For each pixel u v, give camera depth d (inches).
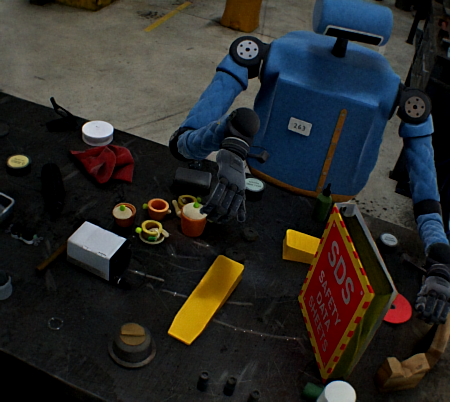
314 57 58.10
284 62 59.73
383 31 53.54
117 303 48.92
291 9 226.69
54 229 54.68
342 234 43.81
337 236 44.75
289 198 65.50
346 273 42.68
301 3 236.63
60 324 45.82
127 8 196.69
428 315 45.01
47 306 47.03
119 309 48.43
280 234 60.20
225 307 50.86
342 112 59.54
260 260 56.53
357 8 52.79
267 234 59.84
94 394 41.17
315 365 47.20
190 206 56.12
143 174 64.26
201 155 54.54
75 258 50.73
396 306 54.15
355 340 42.26
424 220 58.87
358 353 43.97
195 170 64.23
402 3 263.09
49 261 50.39
